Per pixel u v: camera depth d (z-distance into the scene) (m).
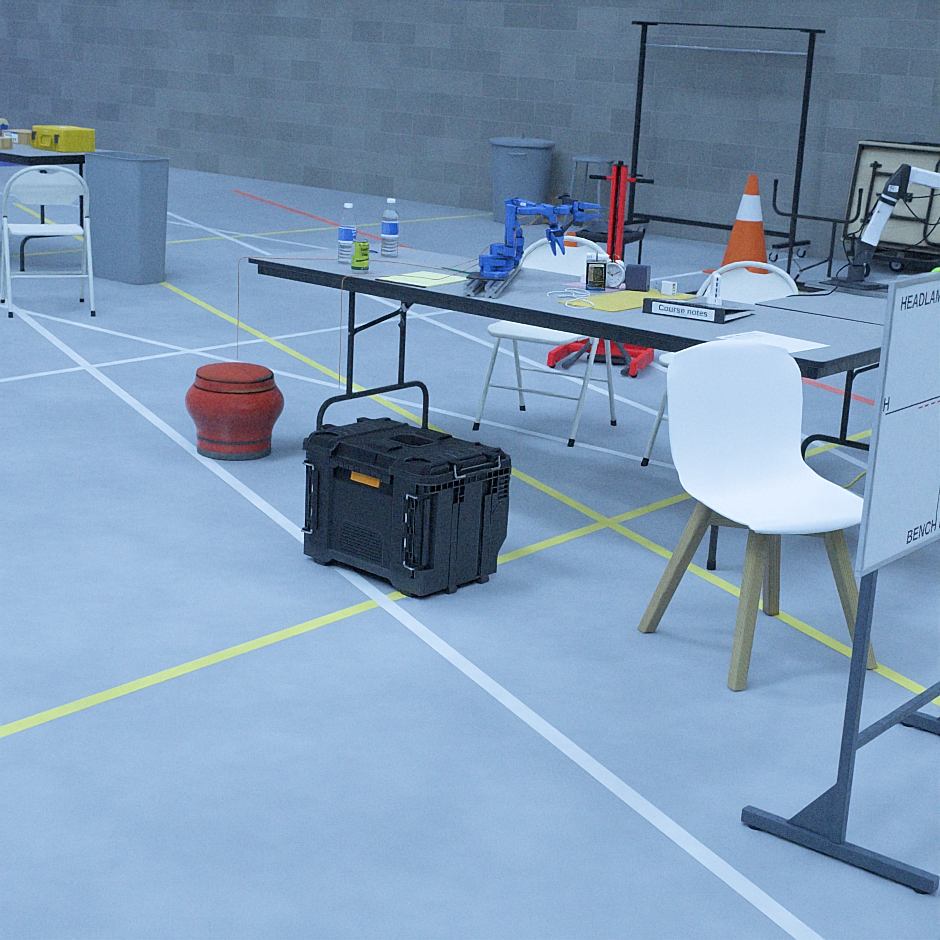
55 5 18.313
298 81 16.137
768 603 4.795
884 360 3.015
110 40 17.821
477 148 14.861
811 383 8.128
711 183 13.382
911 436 3.183
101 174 9.993
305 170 16.288
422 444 5.021
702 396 4.524
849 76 12.459
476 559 4.934
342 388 7.499
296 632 4.505
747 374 4.588
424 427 6.723
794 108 12.795
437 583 4.823
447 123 15.032
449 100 14.970
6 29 18.951
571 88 14.095
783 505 4.408
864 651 3.277
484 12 14.545
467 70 14.778
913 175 6.013
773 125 12.936
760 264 6.348
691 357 4.497
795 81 12.750
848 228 12.237
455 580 4.882
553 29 14.107
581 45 13.953
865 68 12.366
